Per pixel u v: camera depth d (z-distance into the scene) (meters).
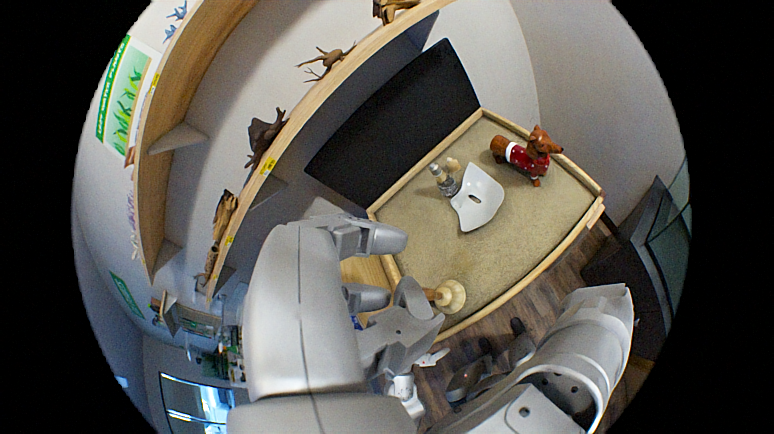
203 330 1.094
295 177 0.614
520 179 0.405
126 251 0.356
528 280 0.298
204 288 0.809
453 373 0.913
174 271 0.628
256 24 0.245
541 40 0.348
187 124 0.321
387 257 0.559
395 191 0.677
